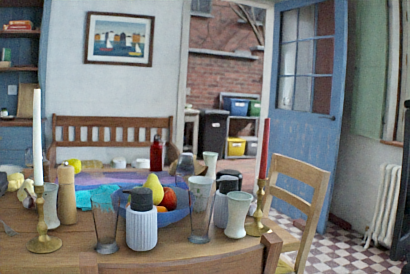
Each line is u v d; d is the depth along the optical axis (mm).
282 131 2957
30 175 1192
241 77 5734
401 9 2160
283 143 2944
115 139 2699
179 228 840
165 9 2678
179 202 949
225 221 834
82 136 2620
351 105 2666
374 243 2256
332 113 2366
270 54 3194
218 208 840
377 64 2271
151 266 450
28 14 2285
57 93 2493
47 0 2139
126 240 700
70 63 2490
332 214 2753
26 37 2303
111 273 435
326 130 2430
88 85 2571
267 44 3249
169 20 2707
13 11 2235
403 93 2235
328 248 2219
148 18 2621
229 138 5553
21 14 2264
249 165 5050
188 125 5440
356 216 2554
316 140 2536
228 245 754
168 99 2821
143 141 2795
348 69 2688
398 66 2219
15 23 2099
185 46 2778
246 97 5831
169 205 881
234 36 10301
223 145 5254
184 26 2744
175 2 2696
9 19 2236
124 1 2550
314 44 2546
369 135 2376
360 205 2527
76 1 2415
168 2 2676
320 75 2501
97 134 2661
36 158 628
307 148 2638
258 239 794
